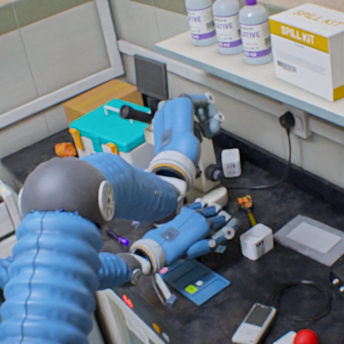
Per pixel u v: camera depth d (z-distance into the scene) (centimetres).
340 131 160.6
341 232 167.4
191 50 175.0
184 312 153.1
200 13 170.8
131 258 143.8
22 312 64.4
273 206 182.9
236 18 162.5
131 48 240.3
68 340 64.0
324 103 135.4
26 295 65.4
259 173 198.8
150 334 172.8
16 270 67.9
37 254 67.6
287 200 184.1
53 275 66.5
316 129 168.6
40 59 235.1
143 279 166.2
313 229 169.5
